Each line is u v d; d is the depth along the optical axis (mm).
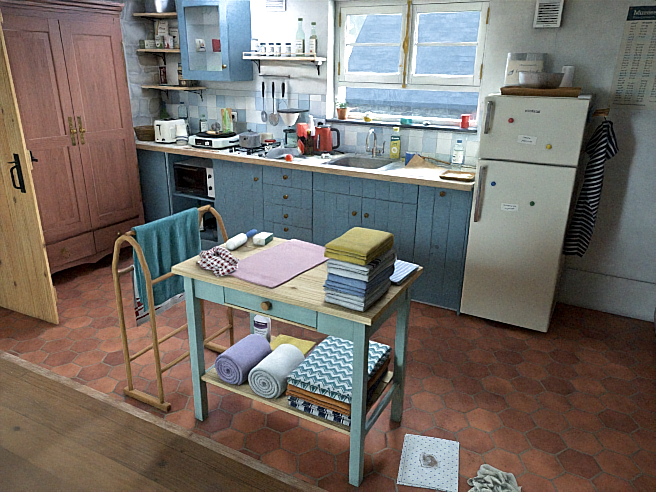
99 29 3729
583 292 3610
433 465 2196
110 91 3892
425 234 3428
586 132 3024
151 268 2428
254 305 2090
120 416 2481
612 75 3170
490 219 3161
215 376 2379
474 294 3356
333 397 2055
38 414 2494
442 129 3722
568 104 2782
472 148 3679
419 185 3347
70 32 3547
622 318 3497
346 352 2297
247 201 4073
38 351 3014
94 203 3935
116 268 2388
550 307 3149
